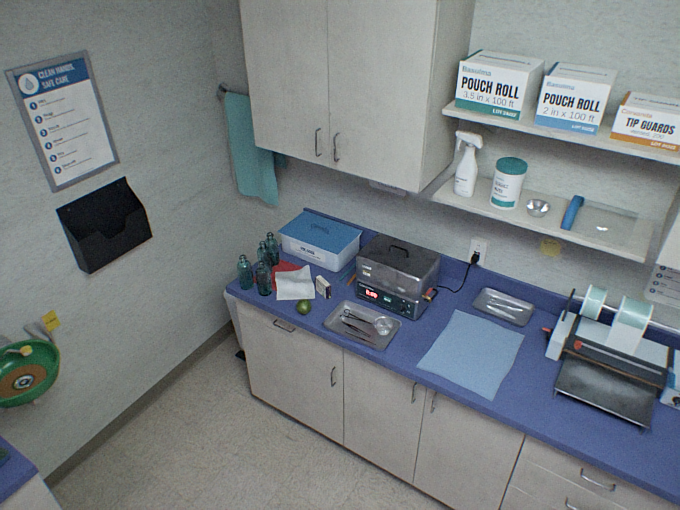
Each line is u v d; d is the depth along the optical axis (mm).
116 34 1987
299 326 2119
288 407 2637
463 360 1920
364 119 1773
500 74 1552
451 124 1869
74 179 2018
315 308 2159
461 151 1990
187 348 2982
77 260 2147
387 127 1739
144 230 2319
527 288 2126
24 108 1773
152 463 2568
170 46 2214
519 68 1535
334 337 2025
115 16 1961
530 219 1750
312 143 1959
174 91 2309
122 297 2442
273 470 2536
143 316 2600
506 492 2007
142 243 2438
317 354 2233
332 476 2510
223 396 2898
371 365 2059
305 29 1716
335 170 2394
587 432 1675
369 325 2075
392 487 2463
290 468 2544
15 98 1744
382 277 2046
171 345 2854
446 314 2127
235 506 2392
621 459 1597
